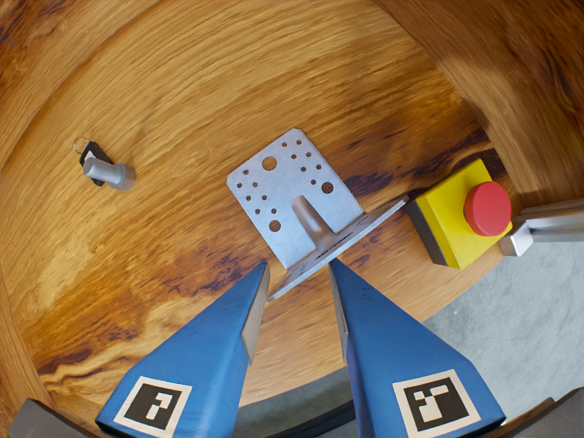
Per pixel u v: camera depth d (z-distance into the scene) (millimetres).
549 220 152
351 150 232
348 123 235
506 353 852
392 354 62
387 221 224
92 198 254
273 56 249
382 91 235
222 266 233
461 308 906
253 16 258
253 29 255
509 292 885
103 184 252
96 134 263
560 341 803
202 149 245
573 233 125
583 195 120
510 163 206
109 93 268
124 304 238
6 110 220
